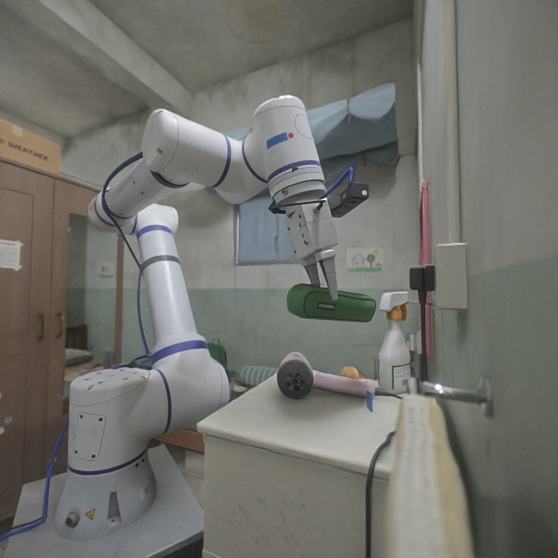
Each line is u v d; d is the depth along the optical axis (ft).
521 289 0.631
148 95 8.866
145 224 3.177
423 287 1.346
